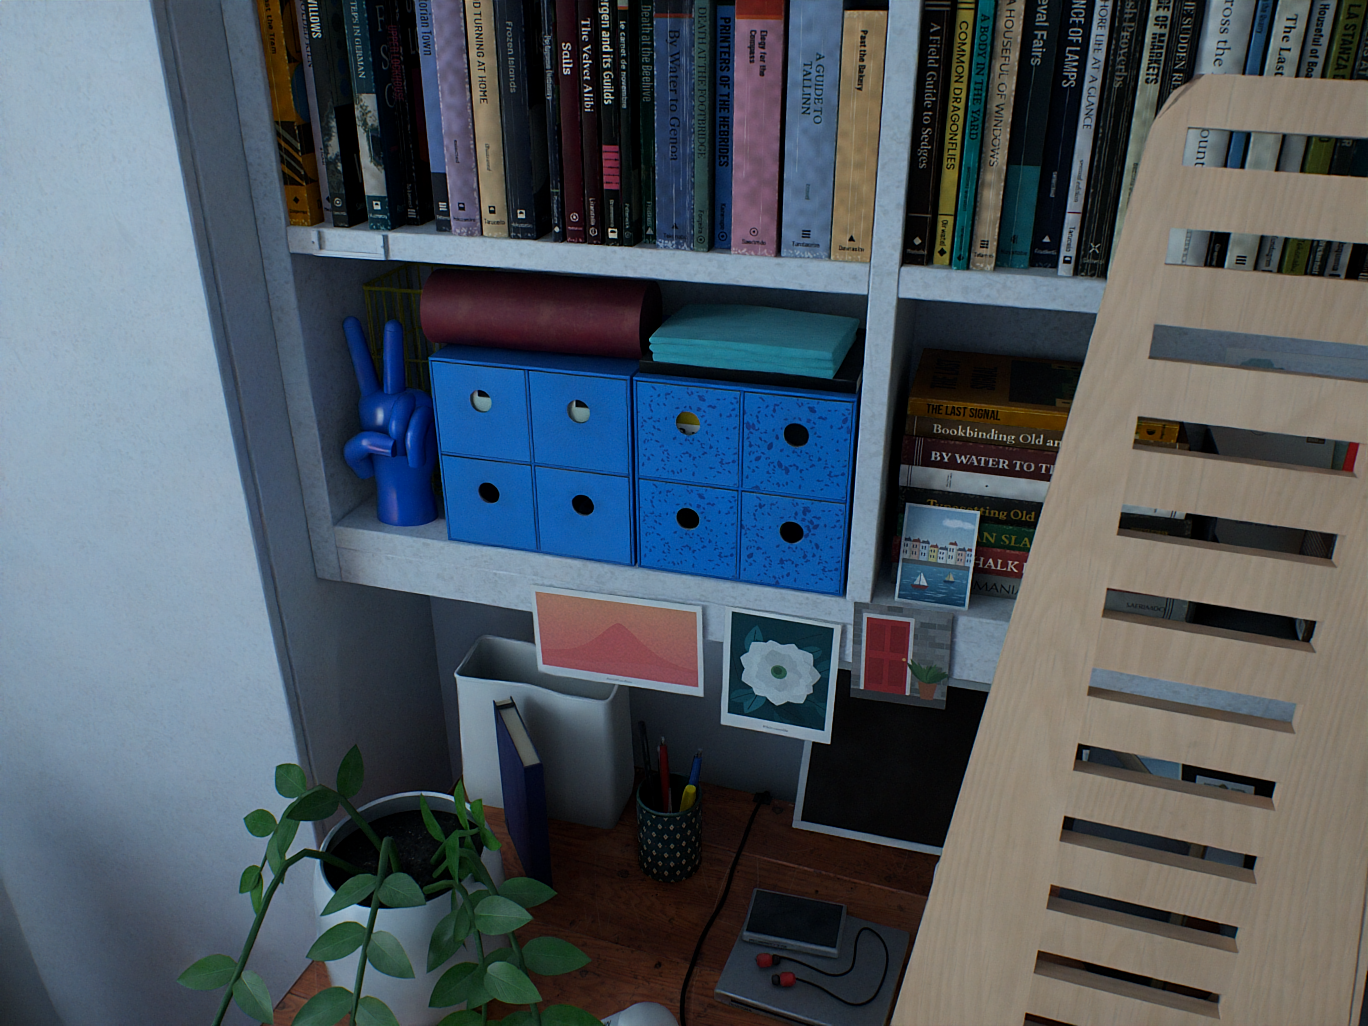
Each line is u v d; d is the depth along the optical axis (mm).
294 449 1125
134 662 1196
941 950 840
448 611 1456
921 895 1203
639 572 1070
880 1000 1060
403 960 872
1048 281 846
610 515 1057
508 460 1062
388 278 1197
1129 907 1020
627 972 1112
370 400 1106
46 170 950
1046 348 1084
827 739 1089
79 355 1030
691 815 1185
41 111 925
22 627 1211
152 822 1311
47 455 1093
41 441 1086
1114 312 680
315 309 1075
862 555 993
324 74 945
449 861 938
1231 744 726
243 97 965
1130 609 989
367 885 913
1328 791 714
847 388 946
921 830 1258
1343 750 704
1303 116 618
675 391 981
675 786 1241
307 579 1177
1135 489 704
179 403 1029
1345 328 640
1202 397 676
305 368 1074
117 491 1093
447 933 908
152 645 1178
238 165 986
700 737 1430
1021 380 998
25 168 953
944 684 1024
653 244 941
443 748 1552
